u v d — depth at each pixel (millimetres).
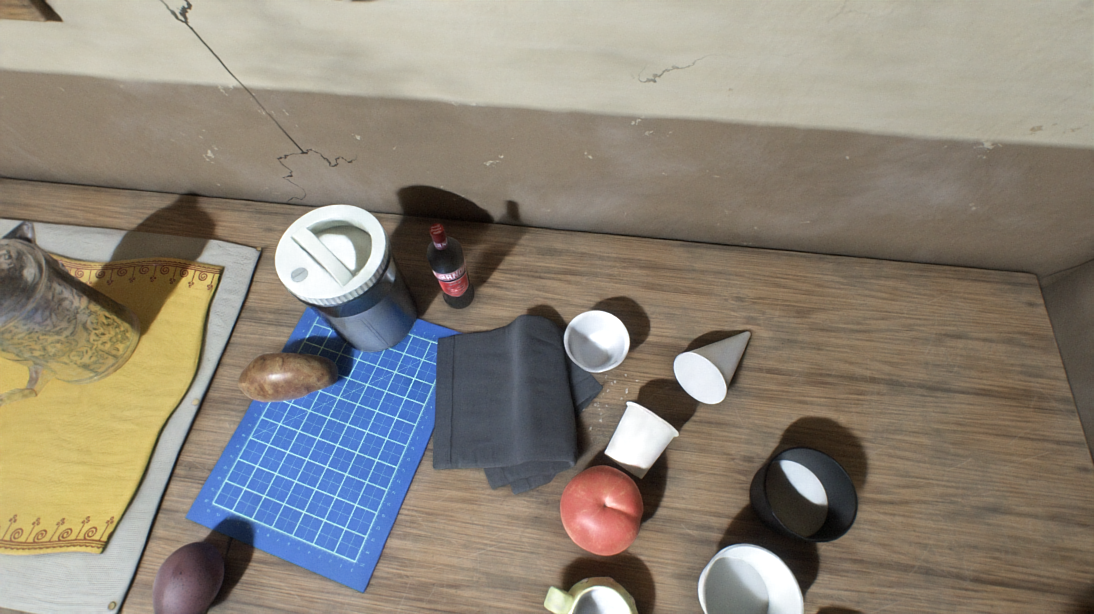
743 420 609
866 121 505
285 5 475
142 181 769
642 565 549
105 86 600
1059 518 554
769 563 510
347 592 547
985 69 441
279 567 560
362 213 554
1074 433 590
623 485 515
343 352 658
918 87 465
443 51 497
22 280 527
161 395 632
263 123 621
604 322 632
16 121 680
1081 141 493
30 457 607
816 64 458
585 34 461
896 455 587
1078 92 449
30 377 590
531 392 593
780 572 502
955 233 634
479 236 728
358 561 556
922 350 637
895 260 699
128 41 536
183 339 661
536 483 582
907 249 674
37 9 500
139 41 535
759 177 592
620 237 720
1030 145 504
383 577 552
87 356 606
